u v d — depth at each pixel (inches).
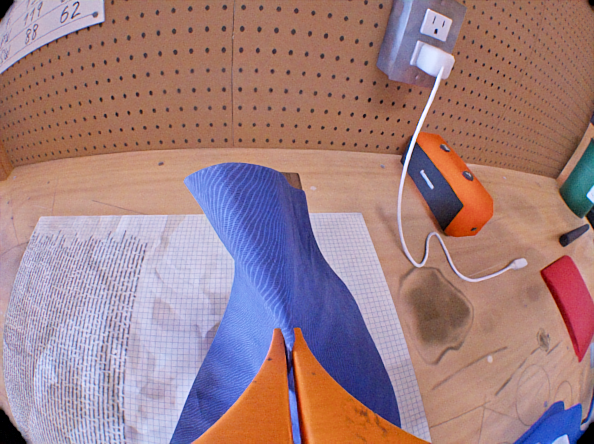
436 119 13.89
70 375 4.87
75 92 8.87
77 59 7.66
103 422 4.28
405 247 10.27
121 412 4.77
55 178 10.46
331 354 4.44
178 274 8.38
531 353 7.38
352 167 14.31
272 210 3.43
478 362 7.31
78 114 9.82
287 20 9.03
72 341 5.69
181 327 7.14
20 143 9.28
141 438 4.41
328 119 13.24
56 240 8.01
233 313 7.01
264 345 5.38
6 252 6.66
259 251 3.06
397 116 13.53
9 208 8.26
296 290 4.23
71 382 4.72
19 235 7.53
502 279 10.18
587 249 13.33
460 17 7.52
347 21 9.29
